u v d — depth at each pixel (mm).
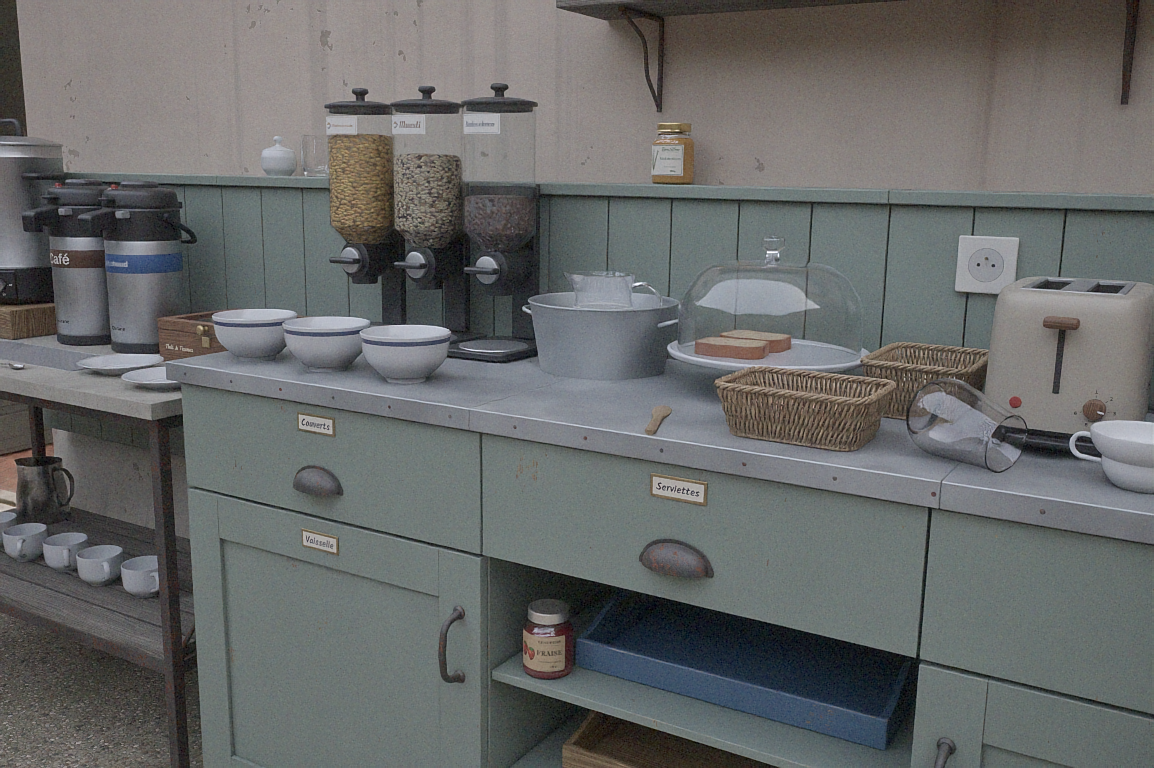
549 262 1992
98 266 2393
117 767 2178
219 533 1810
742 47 1857
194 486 1845
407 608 1623
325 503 1666
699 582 1344
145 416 1852
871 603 1232
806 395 1263
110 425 2761
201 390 1774
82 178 2638
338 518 1657
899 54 1725
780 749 1372
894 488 1185
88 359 2132
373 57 2277
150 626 2105
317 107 2381
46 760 2200
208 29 2516
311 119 2396
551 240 1981
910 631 1213
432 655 1612
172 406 1879
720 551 1322
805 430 1284
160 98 2639
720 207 1799
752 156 1879
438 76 2198
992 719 1181
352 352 1710
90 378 2050
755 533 1293
